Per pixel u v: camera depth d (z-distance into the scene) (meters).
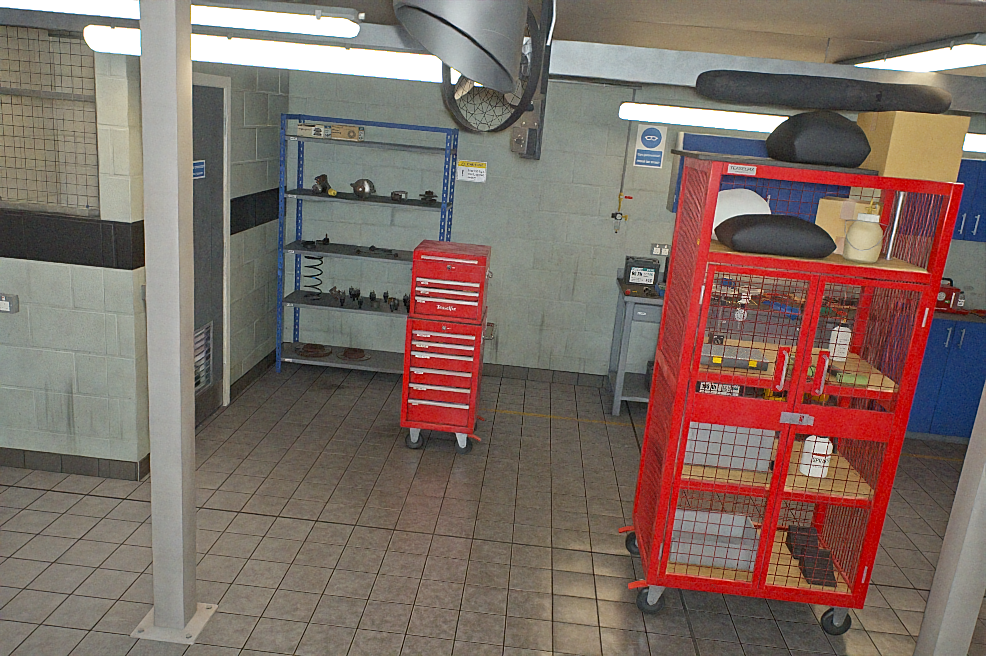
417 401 4.723
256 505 4.024
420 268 4.548
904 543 4.249
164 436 2.826
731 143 5.513
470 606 3.357
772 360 3.341
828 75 3.354
